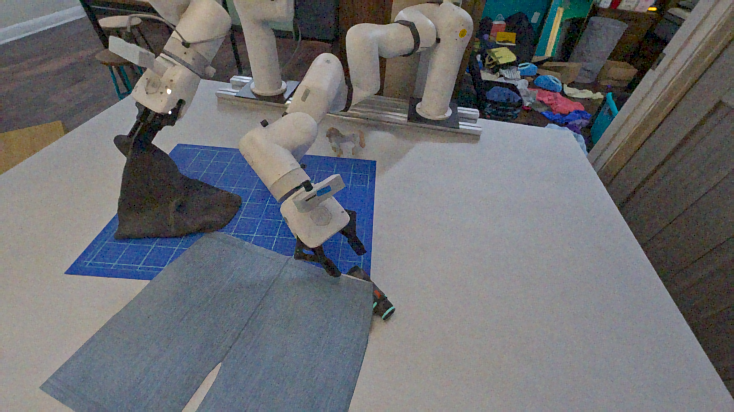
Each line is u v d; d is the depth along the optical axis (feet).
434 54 2.988
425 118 3.370
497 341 1.830
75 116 7.552
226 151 2.912
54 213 2.247
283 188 1.761
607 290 2.146
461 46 2.861
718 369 2.693
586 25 11.795
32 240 2.072
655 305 2.091
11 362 1.560
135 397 1.489
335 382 1.602
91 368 1.561
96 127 3.035
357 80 2.700
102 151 2.784
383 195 2.659
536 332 1.889
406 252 2.244
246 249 2.135
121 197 2.110
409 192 2.713
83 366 1.565
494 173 3.007
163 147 2.893
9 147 3.993
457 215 2.556
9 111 7.485
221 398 1.514
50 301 1.793
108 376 1.542
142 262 2.010
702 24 3.157
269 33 3.118
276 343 1.717
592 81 11.773
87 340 1.655
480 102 9.521
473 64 8.305
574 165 3.214
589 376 1.730
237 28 12.742
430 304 1.966
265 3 2.848
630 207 3.877
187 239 2.166
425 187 2.778
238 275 1.988
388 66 3.691
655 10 11.089
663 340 1.916
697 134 3.157
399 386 1.620
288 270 2.036
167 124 1.888
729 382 2.601
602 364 1.783
